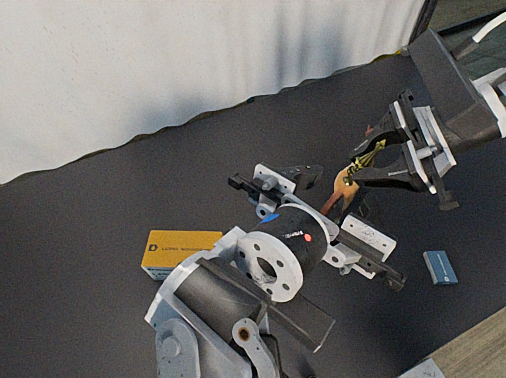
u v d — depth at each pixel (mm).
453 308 545
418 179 285
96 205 737
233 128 882
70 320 570
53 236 688
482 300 550
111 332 553
